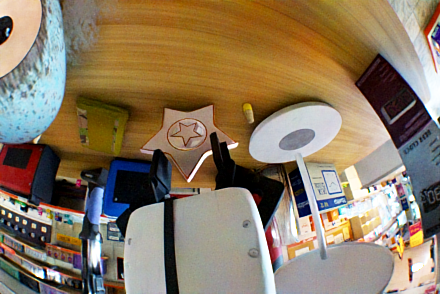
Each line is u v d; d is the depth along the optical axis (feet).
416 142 0.348
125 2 0.324
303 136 0.947
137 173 1.036
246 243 0.271
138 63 0.522
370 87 0.563
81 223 5.070
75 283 3.291
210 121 0.689
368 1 0.288
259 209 0.364
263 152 1.069
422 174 0.311
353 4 0.324
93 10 0.307
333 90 0.705
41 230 3.955
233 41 0.499
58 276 3.071
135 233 0.330
